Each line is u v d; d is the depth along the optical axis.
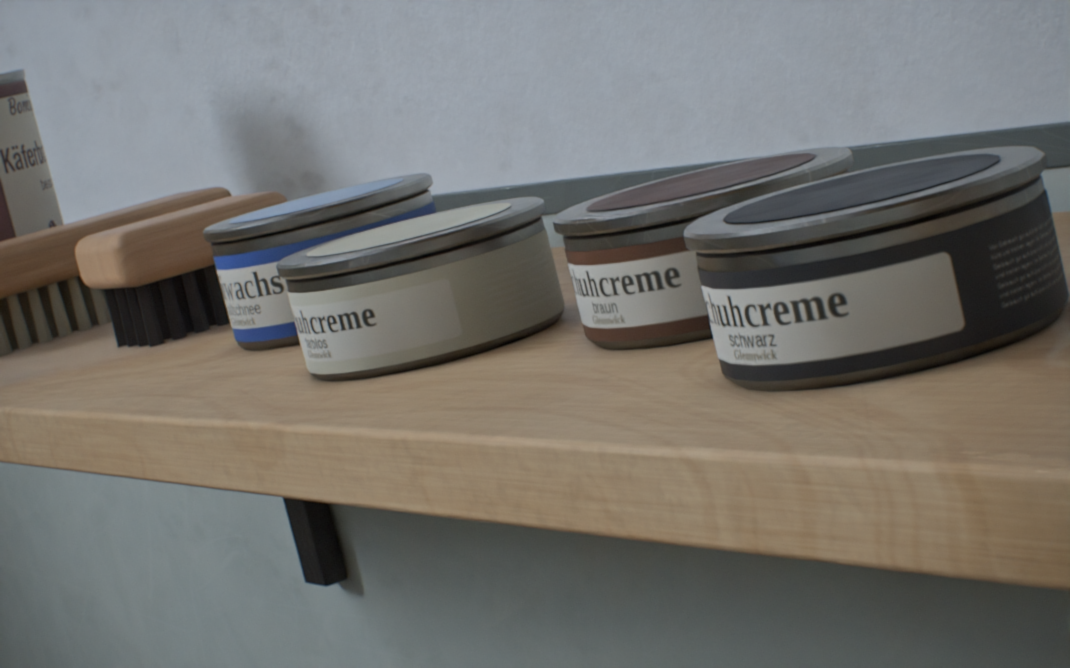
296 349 0.706
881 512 0.381
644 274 0.540
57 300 0.925
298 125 0.982
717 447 0.419
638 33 0.763
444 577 0.983
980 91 0.639
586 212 0.562
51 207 1.010
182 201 0.955
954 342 0.441
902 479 0.375
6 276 0.906
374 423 0.535
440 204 0.896
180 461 0.627
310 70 0.960
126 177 1.152
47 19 1.181
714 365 0.504
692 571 0.824
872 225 0.436
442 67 0.872
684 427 0.444
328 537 1.053
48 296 0.934
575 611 0.900
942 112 0.654
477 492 0.494
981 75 0.637
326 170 0.972
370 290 0.600
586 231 0.547
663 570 0.839
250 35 0.996
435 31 0.869
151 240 0.803
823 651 0.771
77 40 1.156
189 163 1.085
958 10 0.637
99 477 1.299
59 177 1.227
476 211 0.637
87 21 1.139
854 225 0.436
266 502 1.116
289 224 0.704
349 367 0.609
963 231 0.440
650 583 0.849
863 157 0.683
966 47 0.639
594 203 0.577
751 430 0.426
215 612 1.211
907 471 0.373
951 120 0.652
